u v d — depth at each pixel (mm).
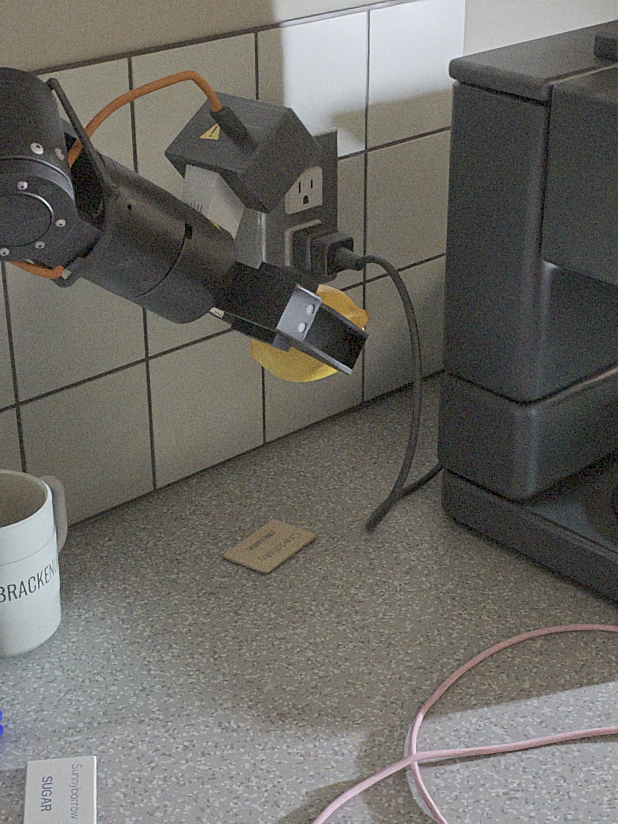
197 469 1161
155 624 984
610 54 944
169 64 1014
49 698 914
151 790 838
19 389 1019
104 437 1085
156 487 1139
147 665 944
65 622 987
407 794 834
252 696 915
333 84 1124
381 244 1221
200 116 782
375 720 893
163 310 755
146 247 717
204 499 1132
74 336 1036
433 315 1297
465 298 1008
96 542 1077
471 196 975
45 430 1046
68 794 829
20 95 678
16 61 938
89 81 975
